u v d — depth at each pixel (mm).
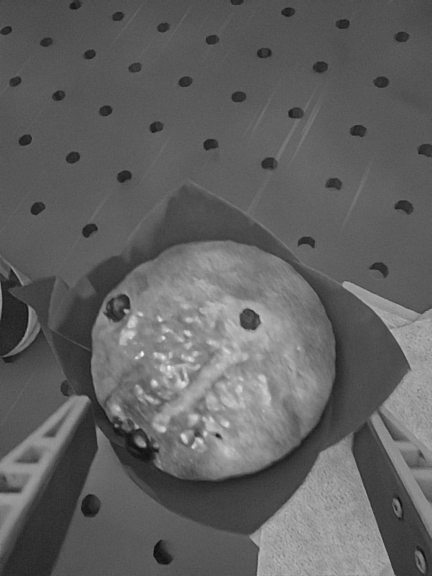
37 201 347
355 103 344
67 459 98
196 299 120
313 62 365
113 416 116
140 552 246
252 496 107
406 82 345
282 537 227
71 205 341
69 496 99
